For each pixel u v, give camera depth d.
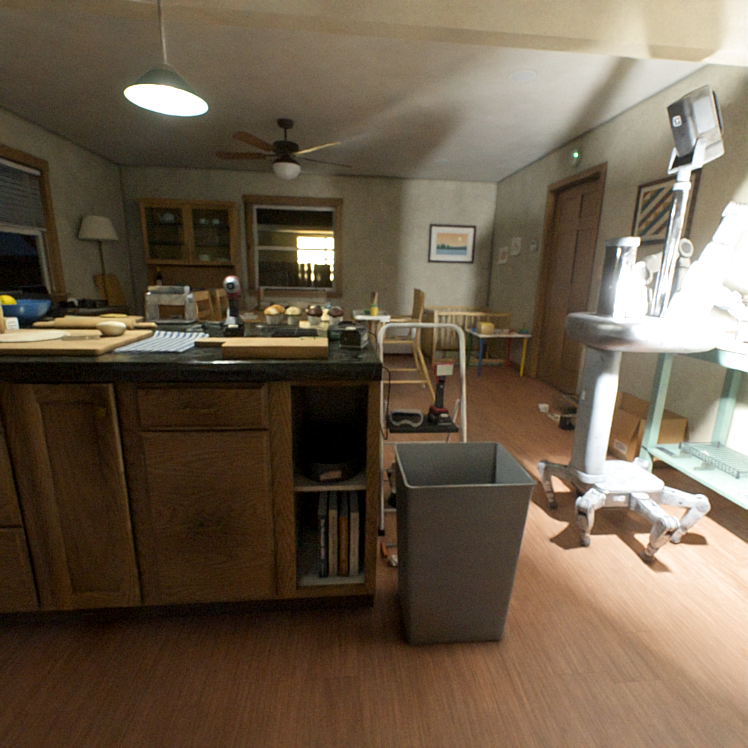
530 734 1.085
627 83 2.812
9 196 3.637
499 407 3.758
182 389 1.151
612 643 1.361
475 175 5.531
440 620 1.314
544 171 4.551
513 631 1.398
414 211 5.874
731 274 2.380
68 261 4.390
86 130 4.070
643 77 2.723
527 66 2.617
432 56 2.524
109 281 5.084
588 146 3.747
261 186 5.615
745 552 1.833
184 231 5.366
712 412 2.500
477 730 1.091
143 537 1.267
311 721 1.103
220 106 3.384
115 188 5.310
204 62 2.666
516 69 2.658
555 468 2.071
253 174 5.571
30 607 1.274
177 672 1.228
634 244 1.638
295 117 3.588
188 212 5.318
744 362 1.779
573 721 1.119
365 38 2.347
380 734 1.076
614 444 2.783
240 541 1.277
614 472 1.969
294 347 1.191
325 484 1.347
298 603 1.455
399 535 1.423
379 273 6.032
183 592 1.301
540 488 2.343
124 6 1.714
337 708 1.138
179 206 5.292
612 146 3.418
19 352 1.146
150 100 1.456
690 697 1.191
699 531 1.978
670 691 1.207
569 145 4.057
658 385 2.252
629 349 1.597
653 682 1.233
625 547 1.848
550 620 1.446
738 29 1.917
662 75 2.690
